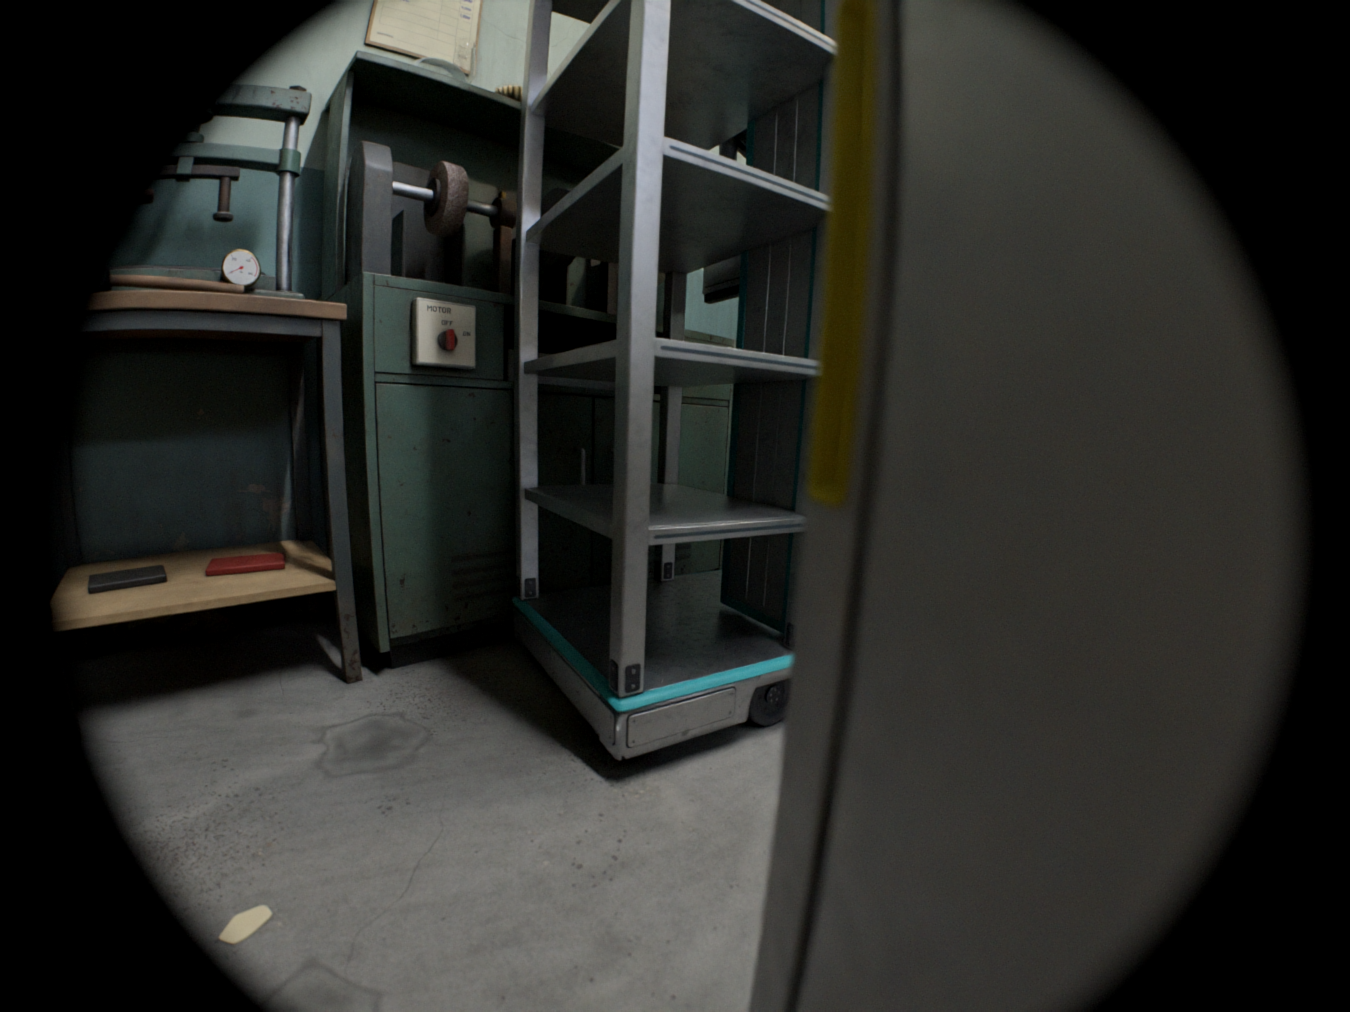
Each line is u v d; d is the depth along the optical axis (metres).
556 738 0.936
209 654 1.131
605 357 0.784
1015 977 0.118
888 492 0.179
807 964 0.227
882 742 0.181
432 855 0.652
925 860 0.156
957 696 0.147
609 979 0.507
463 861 0.648
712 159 0.712
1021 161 0.119
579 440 1.329
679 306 1.269
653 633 1.053
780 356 0.839
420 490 1.090
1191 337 0.085
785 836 0.254
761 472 1.081
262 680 1.046
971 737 0.141
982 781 0.136
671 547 1.387
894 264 0.183
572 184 1.586
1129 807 0.096
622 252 0.699
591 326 1.393
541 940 0.547
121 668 1.008
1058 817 0.112
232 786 0.725
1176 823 0.085
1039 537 0.121
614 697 0.809
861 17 0.188
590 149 1.455
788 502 1.022
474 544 1.190
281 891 0.560
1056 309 0.114
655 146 0.664
